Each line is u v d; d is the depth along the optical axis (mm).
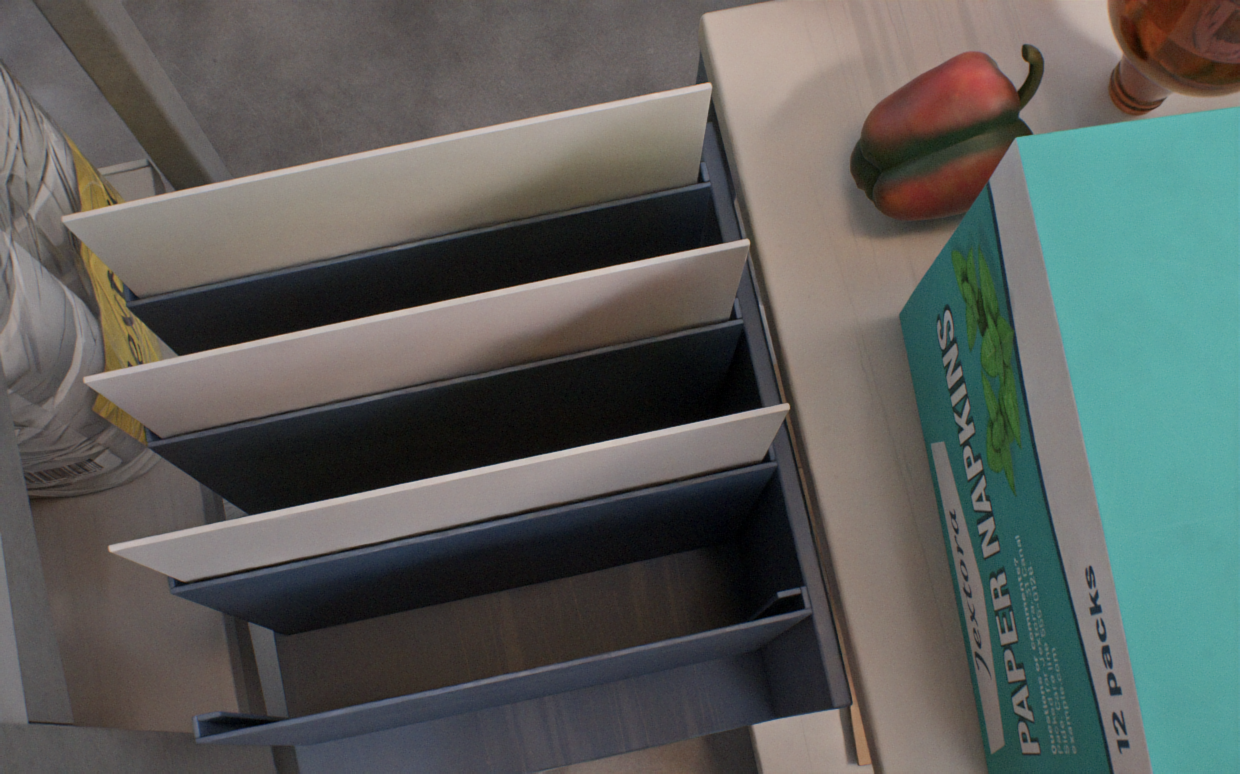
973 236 668
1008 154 602
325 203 768
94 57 949
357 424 868
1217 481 564
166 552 717
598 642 1108
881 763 789
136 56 984
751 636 894
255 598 883
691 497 860
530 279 942
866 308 835
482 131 727
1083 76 864
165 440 819
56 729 677
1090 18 871
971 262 677
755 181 849
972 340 692
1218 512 562
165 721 1058
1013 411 647
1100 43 868
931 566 808
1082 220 584
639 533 961
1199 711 547
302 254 831
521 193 814
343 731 978
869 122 800
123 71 975
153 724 1058
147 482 1092
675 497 847
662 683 1103
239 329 914
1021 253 605
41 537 1083
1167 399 570
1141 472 565
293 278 848
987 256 652
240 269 832
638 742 1094
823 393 826
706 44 869
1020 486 653
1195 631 553
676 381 935
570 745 1094
